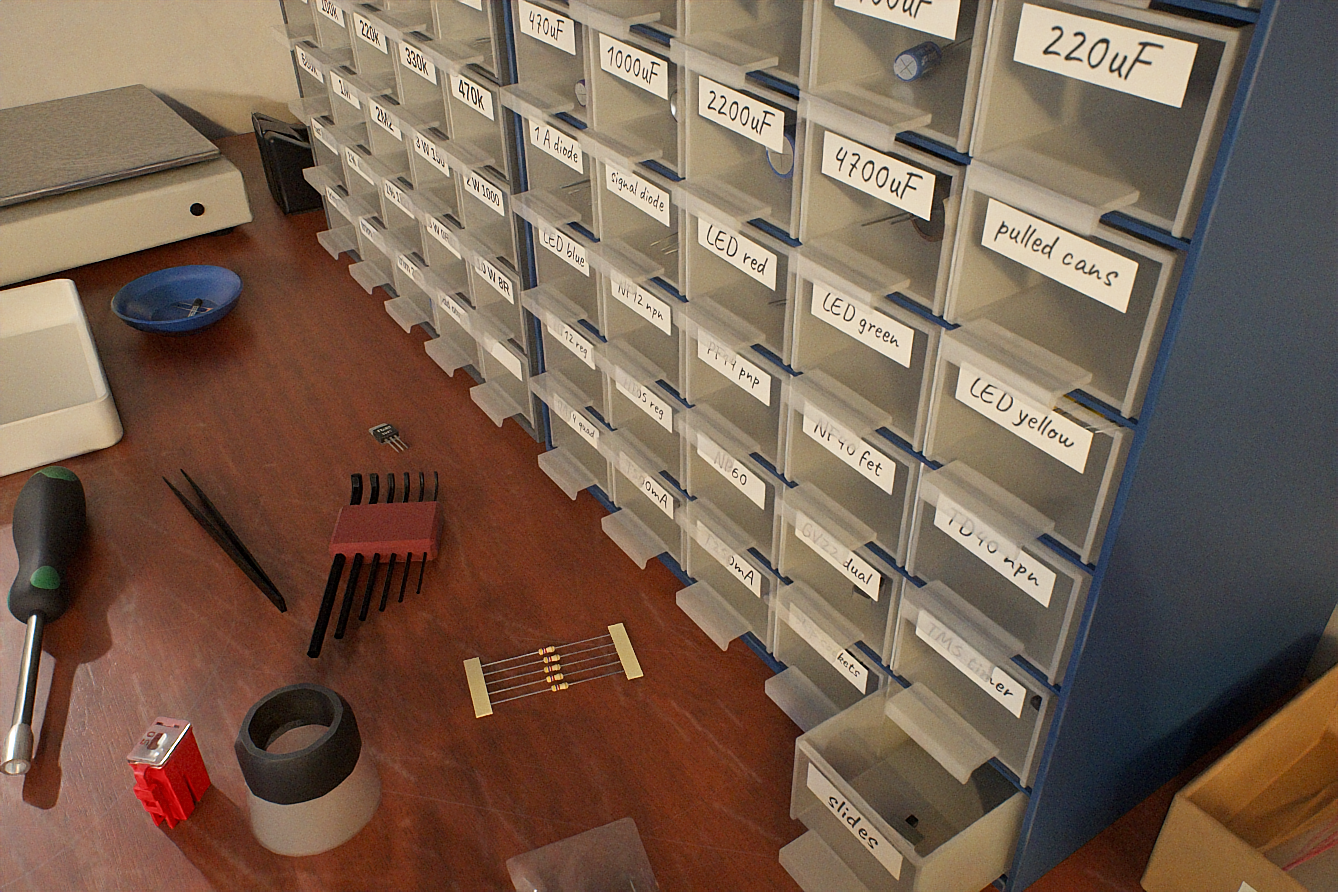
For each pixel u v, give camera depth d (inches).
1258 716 15.83
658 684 16.45
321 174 28.27
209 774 15.29
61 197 27.13
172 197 27.74
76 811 14.86
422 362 24.05
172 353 24.51
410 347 24.58
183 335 25.05
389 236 27.62
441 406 22.63
